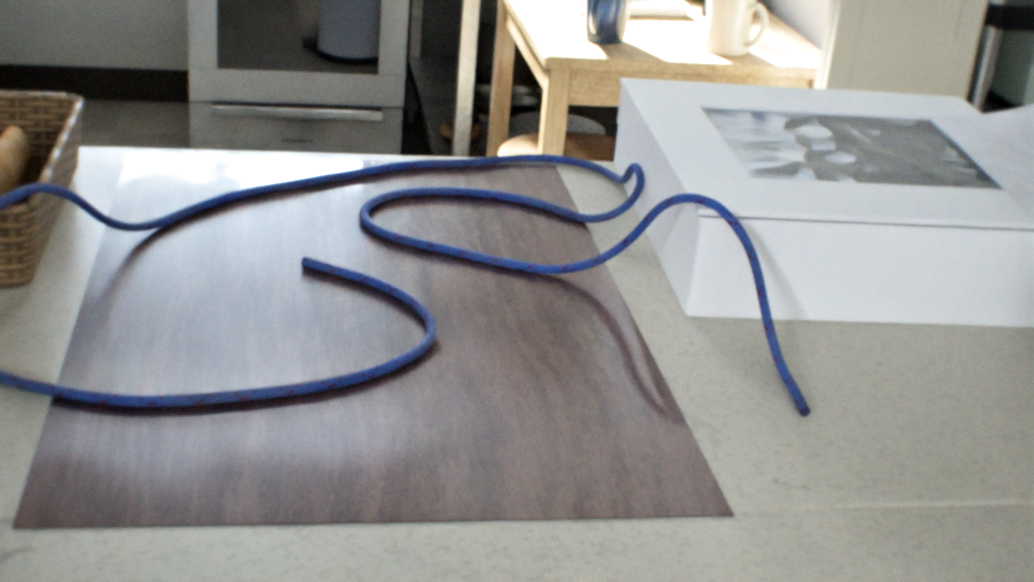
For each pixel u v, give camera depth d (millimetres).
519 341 716
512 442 623
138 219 821
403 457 603
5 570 509
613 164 989
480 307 750
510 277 790
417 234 837
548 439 628
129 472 574
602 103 2204
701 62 2180
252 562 526
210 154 937
